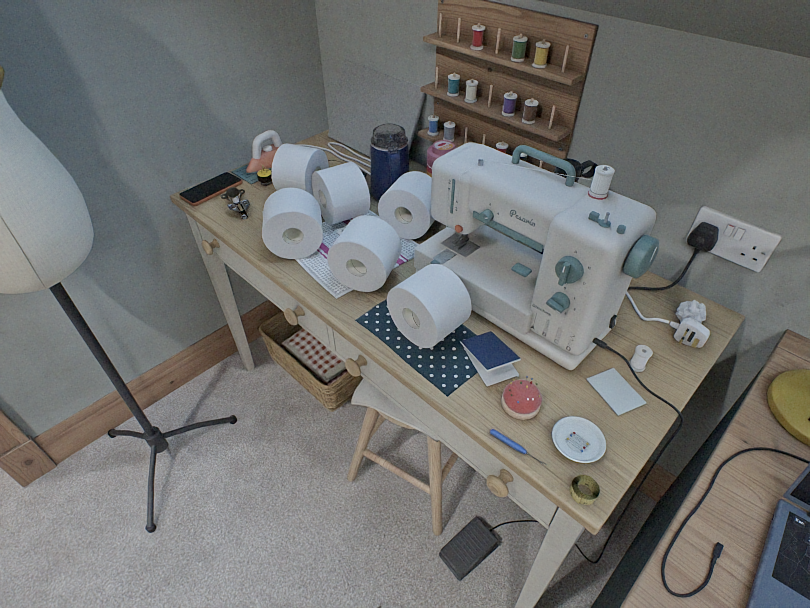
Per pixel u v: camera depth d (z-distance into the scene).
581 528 0.785
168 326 1.672
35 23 1.054
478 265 1.015
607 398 0.876
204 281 1.688
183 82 1.326
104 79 1.193
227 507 1.498
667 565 0.684
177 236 1.534
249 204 1.292
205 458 1.613
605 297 0.810
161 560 1.392
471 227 0.961
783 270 0.952
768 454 0.802
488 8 1.091
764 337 1.042
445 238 1.080
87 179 1.273
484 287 0.967
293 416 1.725
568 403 0.873
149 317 1.602
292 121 1.630
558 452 0.806
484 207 0.897
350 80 1.499
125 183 1.346
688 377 0.913
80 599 1.323
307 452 1.627
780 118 0.837
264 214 1.113
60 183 0.922
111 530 1.451
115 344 1.562
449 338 0.982
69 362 1.481
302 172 1.249
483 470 0.929
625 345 0.968
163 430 1.688
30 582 1.353
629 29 0.930
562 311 0.833
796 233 0.906
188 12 1.253
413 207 1.142
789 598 0.640
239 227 1.254
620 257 0.753
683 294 1.071
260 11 1.381
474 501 1.508
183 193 1.350
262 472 1.578
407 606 1.308
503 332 0.994
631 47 0.943
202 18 1.283
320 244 1.139
